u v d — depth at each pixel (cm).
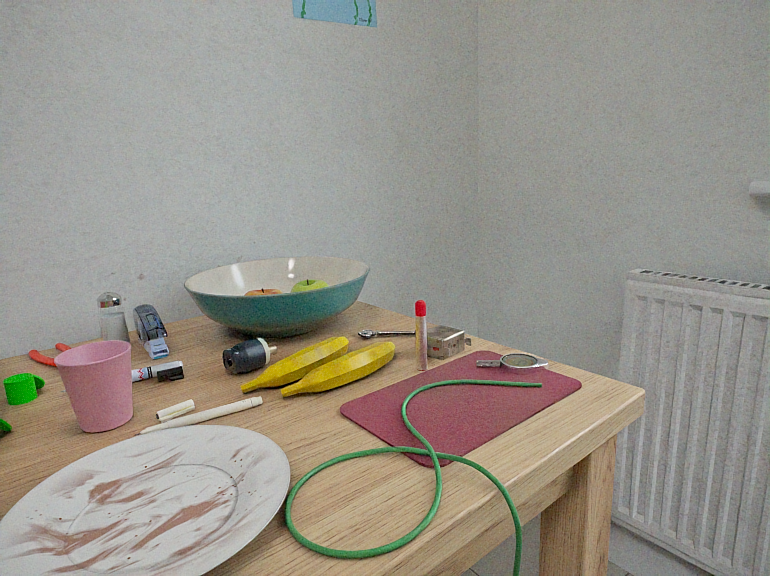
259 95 94.9
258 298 67.3
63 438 50.1
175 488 40.3
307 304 69.9
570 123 113.8
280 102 97.8
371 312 88.6
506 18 121.7
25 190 74.6
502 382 56.5
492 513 39.1
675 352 97.6
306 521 36.7
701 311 92.5
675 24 93.9
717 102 91.0
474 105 132.4
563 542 58.2
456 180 132.7
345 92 106.8
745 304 86.3
